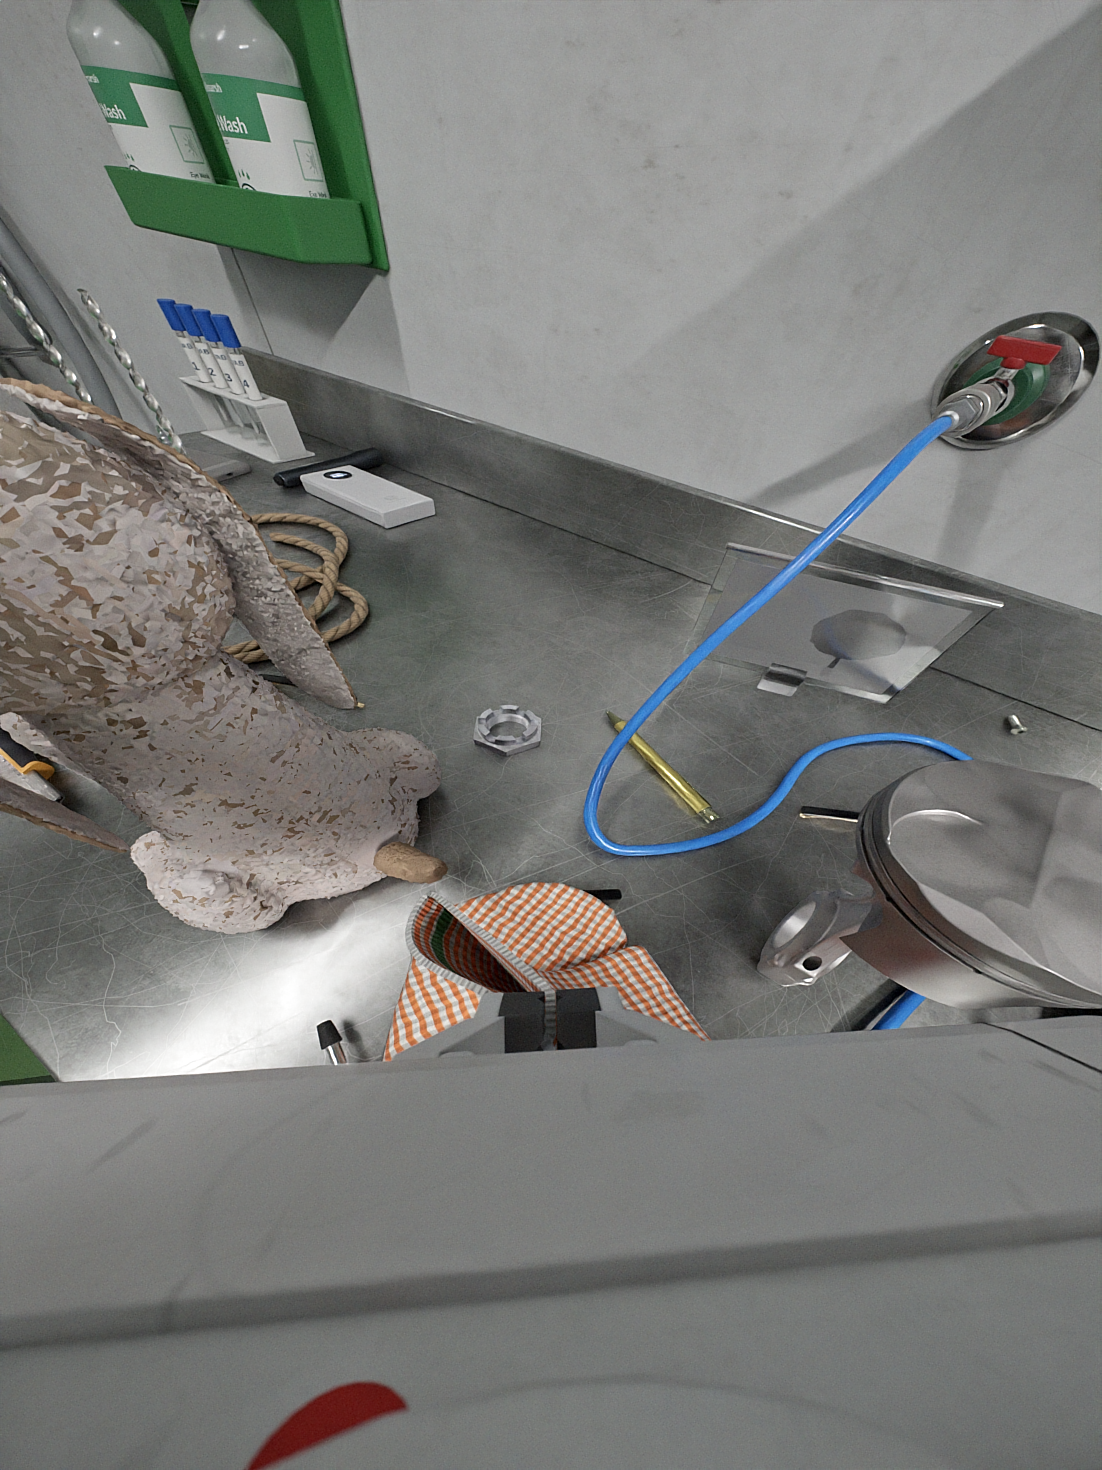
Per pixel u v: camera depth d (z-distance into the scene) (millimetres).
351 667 398
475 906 264
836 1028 251
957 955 128
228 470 599
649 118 316
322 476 581
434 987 234
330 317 567
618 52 302
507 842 305
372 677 393
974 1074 66
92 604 118
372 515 549
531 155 361
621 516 528
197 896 206
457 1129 57
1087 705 414
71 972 239
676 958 267
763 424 408
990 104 248
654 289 381
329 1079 68
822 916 235
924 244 293
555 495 555
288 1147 55
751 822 321
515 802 325
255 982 242
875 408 361
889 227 295
